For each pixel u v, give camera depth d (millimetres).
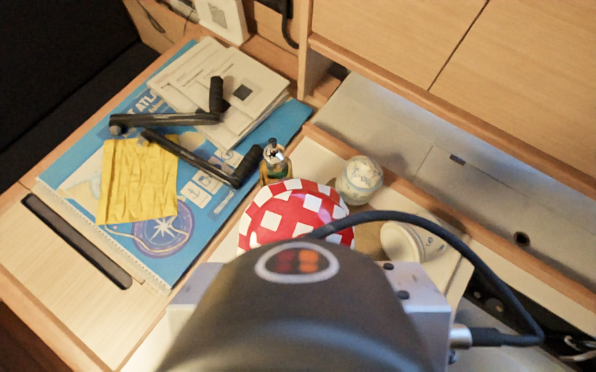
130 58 1172
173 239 637
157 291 611
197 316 69
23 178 696
